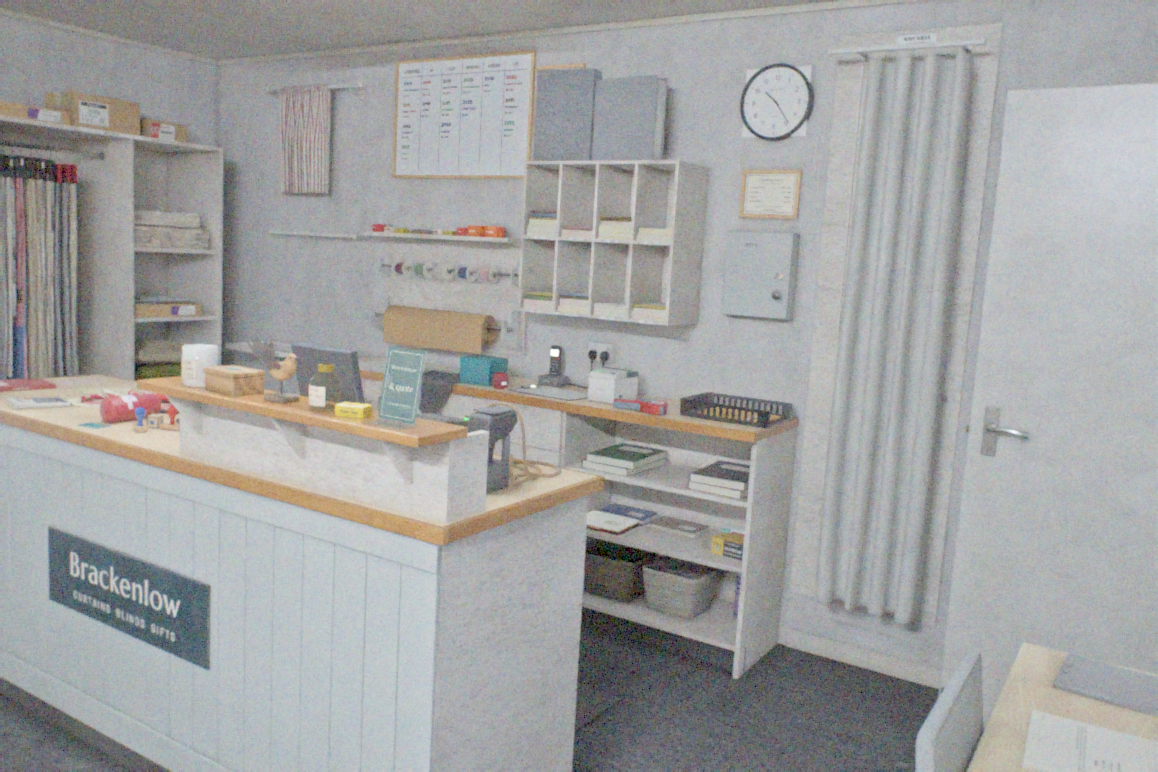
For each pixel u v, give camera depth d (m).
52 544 2.648
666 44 3.744
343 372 2.263
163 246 4.633
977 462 2.882
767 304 3.521
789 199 3.515
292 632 2.131
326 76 4.772
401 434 1.767
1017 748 1.466
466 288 4.368
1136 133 2.579
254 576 2.188
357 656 2.021
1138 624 2.661
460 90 4.309
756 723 3.027
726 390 3.720
